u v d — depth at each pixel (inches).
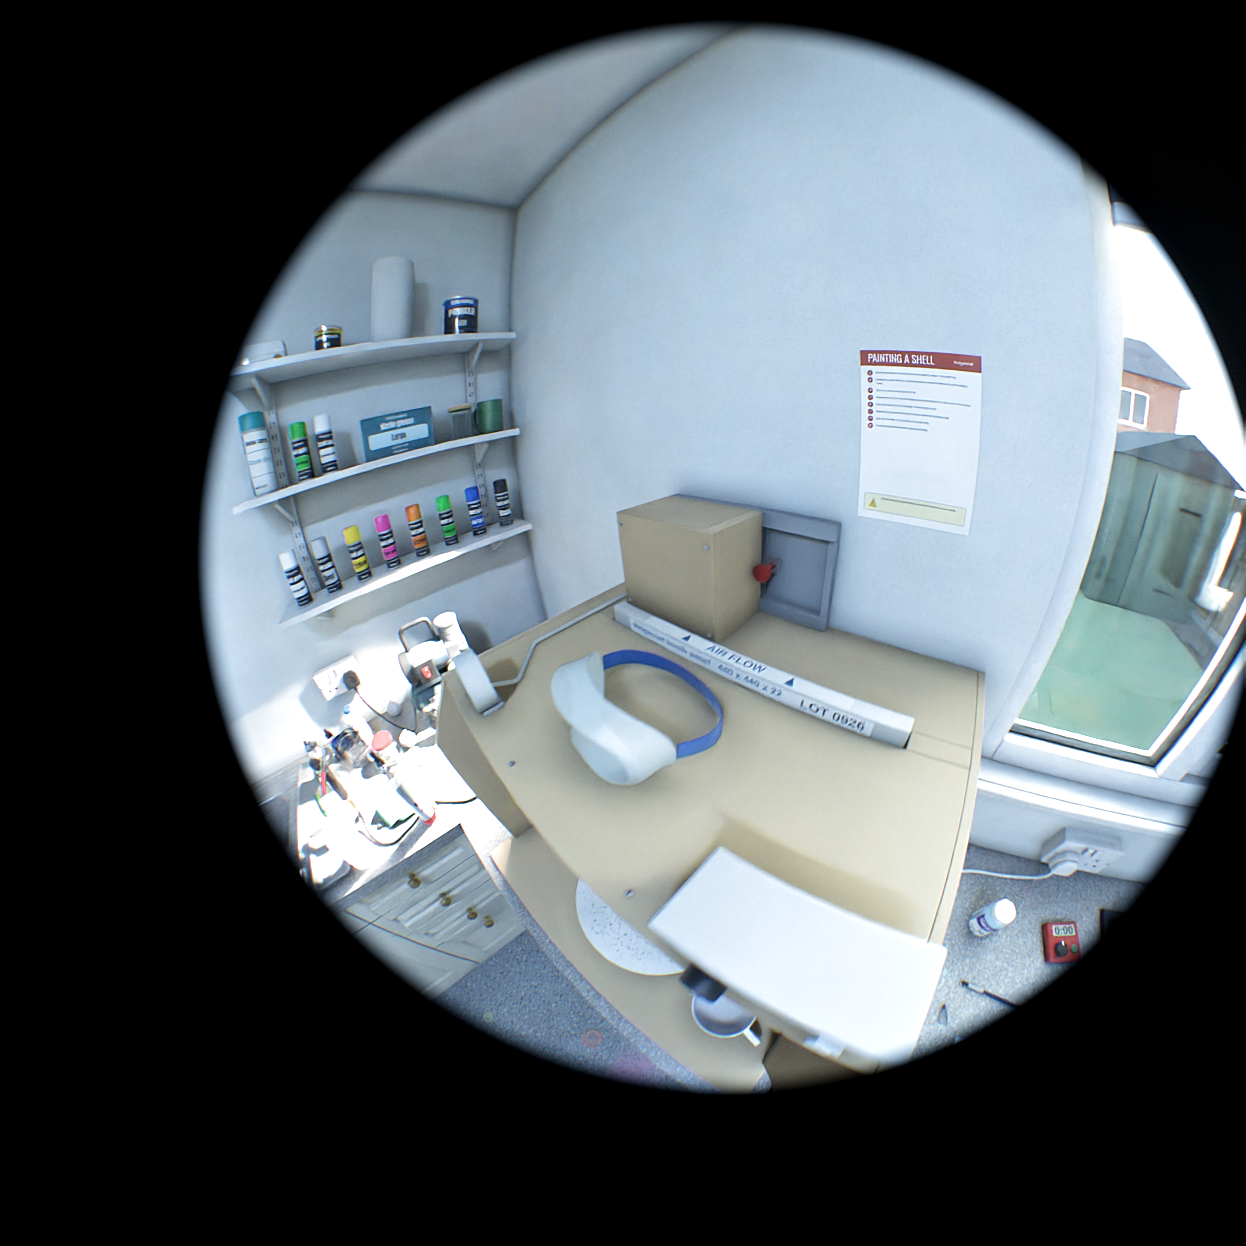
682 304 18.56
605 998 9.40
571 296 24.09
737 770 11.44
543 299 26.61
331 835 10.06
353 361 17.35
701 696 15.14
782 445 18.37
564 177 19.50
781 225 13.26
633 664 17.08
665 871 7.65
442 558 28.76
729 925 4.81
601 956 11.82
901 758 11.20
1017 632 13.48
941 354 11.98
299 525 17.41
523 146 15.23
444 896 16.93
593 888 6.80
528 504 40.02
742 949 4.28
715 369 19.03
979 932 10.71
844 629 19.74
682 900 5.36
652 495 25.54
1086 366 8.08
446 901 16.42
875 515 16.60
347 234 11.96
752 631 19.89
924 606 16.39
